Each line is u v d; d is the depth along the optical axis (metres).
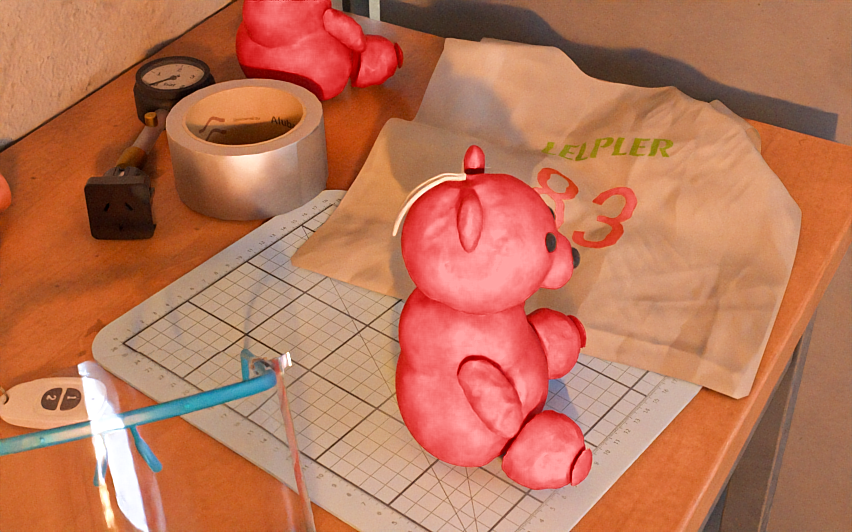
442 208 0.608
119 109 0.968
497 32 1.241
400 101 0.978
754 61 1.122
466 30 1.258
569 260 0.626
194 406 0.550
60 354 0.749
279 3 0.924
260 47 0.946
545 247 0.610
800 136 0.939
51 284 0.801
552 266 0.620
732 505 1.115
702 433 0.699
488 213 0.603
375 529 0.642
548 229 0.616
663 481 0.672
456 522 0.645
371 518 0.647
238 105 0.900
